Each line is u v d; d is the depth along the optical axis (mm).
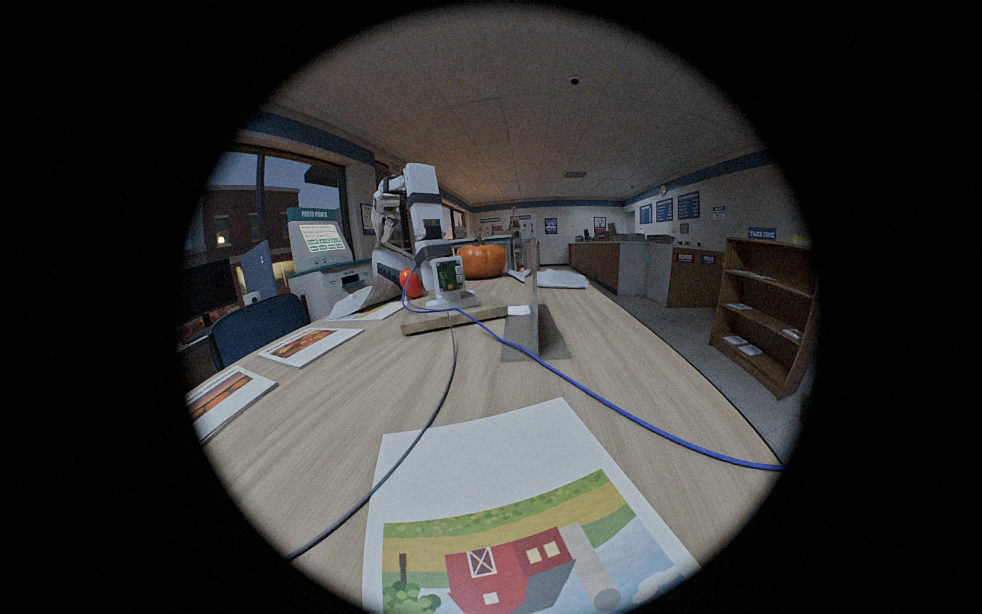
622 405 128
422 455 103
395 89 1279
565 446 104
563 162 3810
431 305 290
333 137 1572
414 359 216
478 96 1650
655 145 2451
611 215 7053
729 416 90
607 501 69
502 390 160
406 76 1132
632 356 185
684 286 2338
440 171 3936
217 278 659
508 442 112
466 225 7268
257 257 856
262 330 479
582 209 7161
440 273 266
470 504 77
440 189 4757
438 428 123
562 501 74
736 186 1911
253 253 852
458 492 83
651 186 4673
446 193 5148
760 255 949
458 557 53
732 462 60
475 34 754
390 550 51
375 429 122
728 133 1299
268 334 506
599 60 963
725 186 2164
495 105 1843
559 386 158
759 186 1431
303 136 1193
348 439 111
